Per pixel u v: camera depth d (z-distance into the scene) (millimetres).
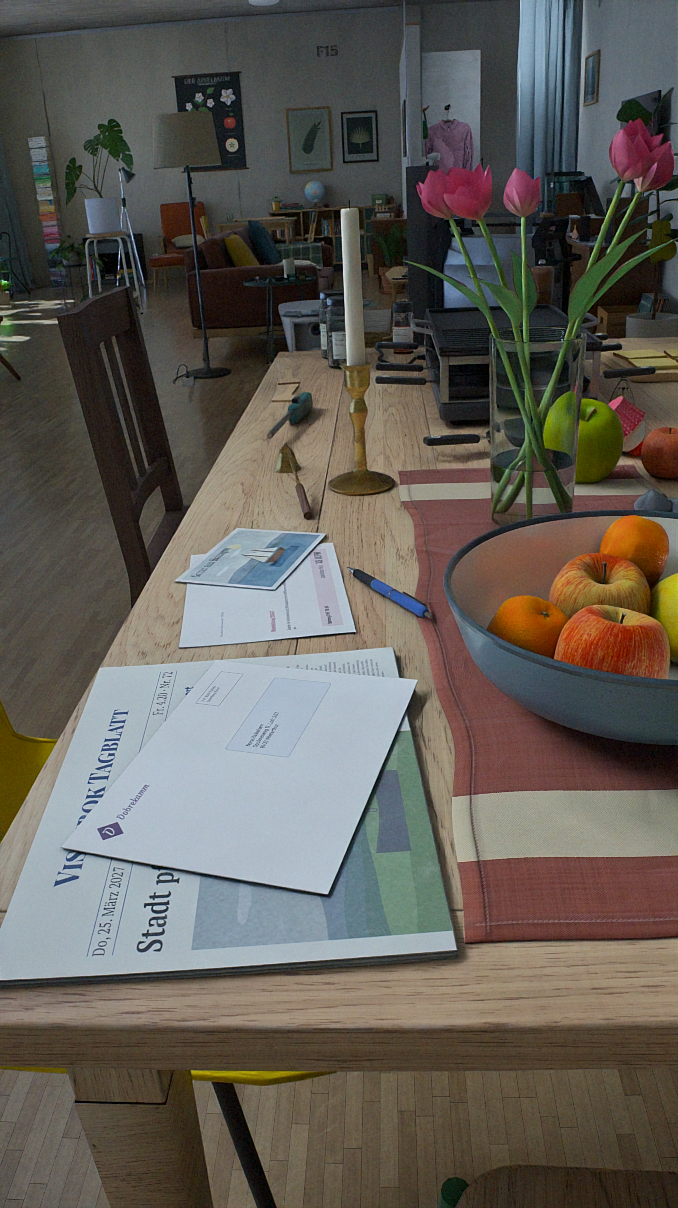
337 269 11769
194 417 4710
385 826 529
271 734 620
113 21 10583
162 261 10618
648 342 1941
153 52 11001
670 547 749
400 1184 1068
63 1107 1182
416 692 676
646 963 433
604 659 578
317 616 796
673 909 462
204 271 5929
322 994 428
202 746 611
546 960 439
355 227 995
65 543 3120
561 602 672
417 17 10728
